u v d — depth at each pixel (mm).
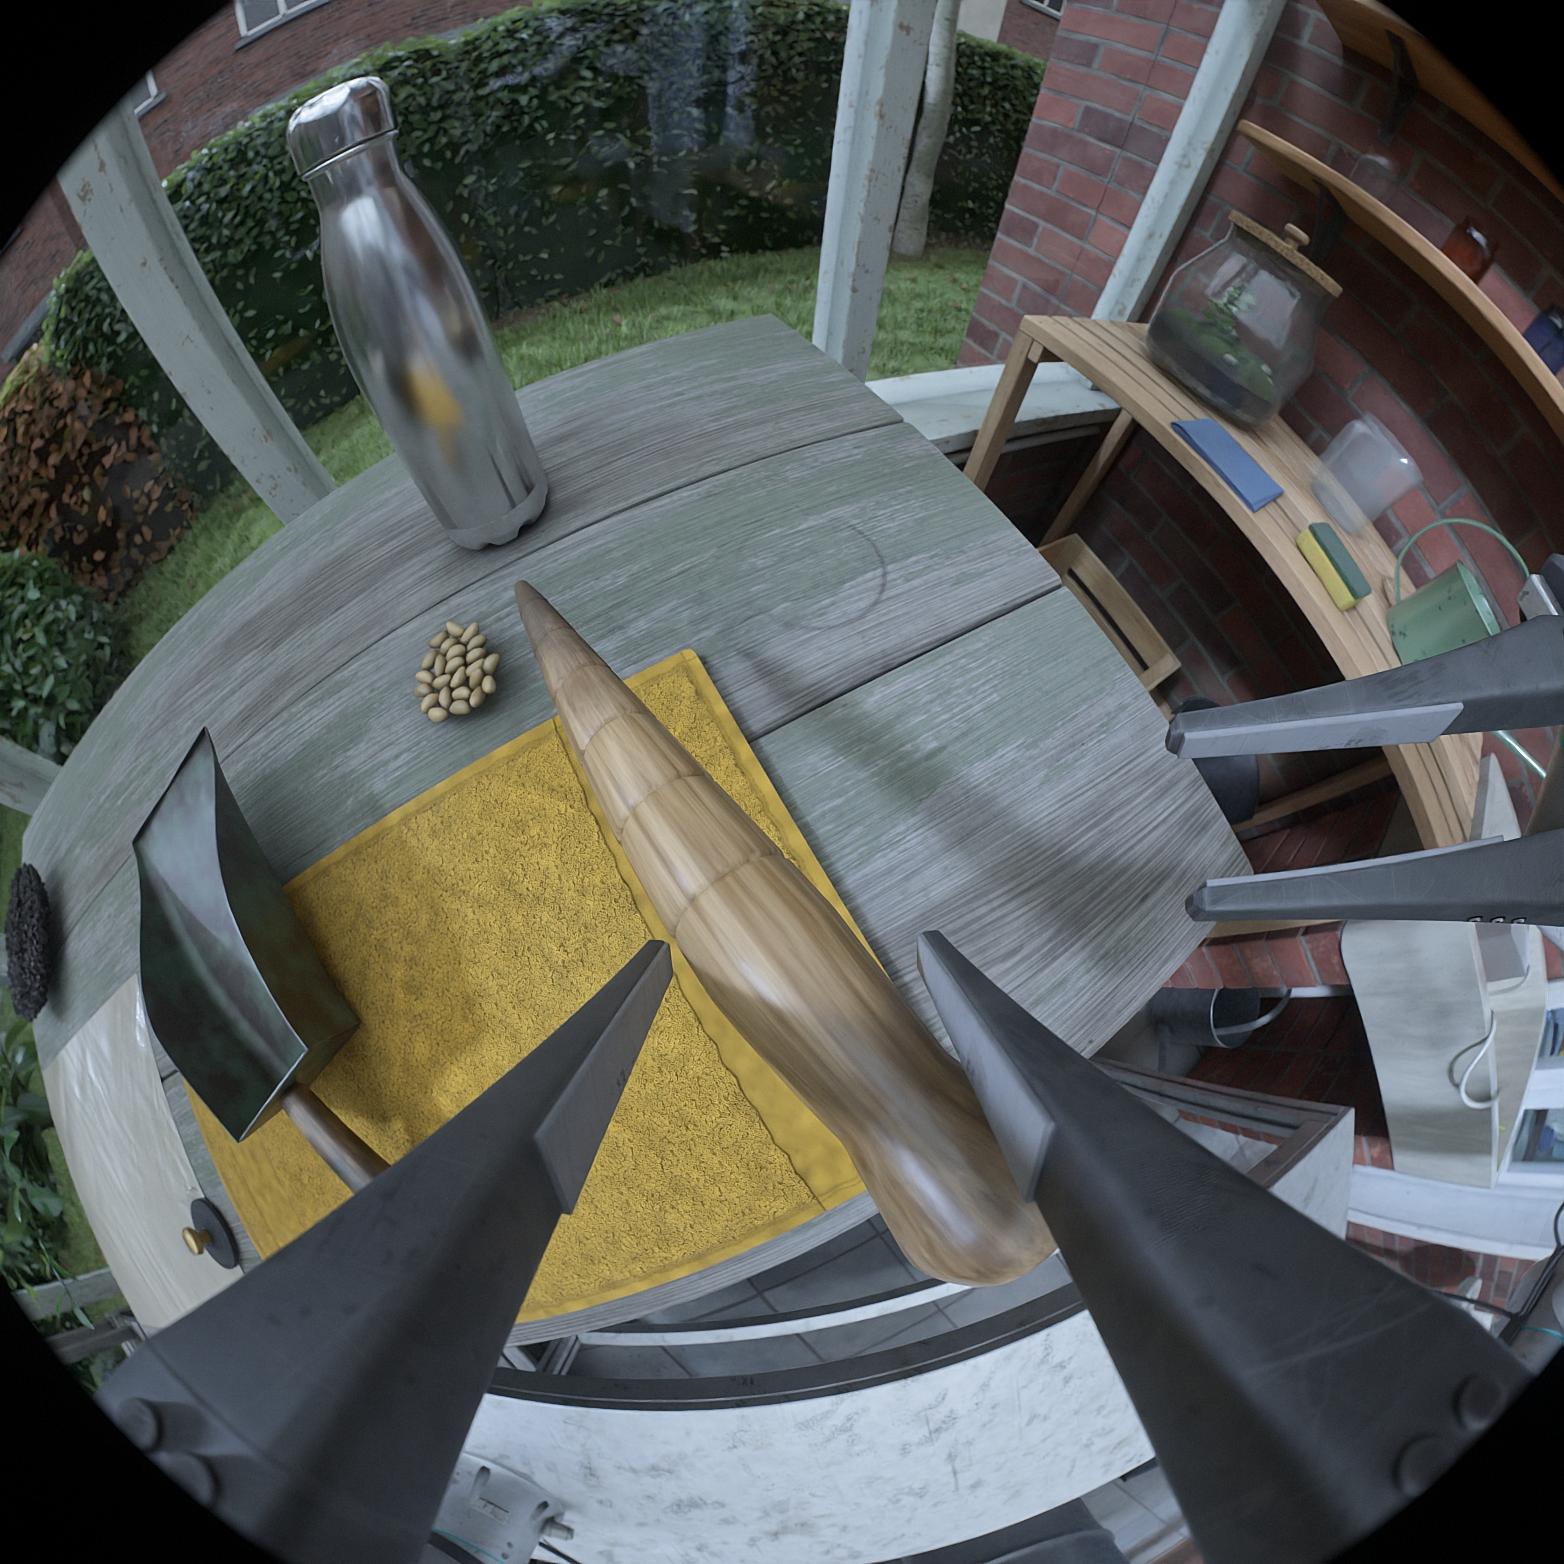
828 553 273
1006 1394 228
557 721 224
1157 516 862
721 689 241
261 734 212
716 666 245
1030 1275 794
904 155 284
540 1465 153
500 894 197
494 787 212
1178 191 356
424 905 191
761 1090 181
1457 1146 206
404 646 237
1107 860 228
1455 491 290
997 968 209
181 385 133
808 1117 179
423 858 198
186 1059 99
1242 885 58
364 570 254
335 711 222
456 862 199
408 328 124
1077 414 751
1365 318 274
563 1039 60
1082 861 227
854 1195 168
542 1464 155
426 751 220
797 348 349
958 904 217
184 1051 100
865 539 278
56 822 152
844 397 326
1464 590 243
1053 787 238
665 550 266
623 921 199
